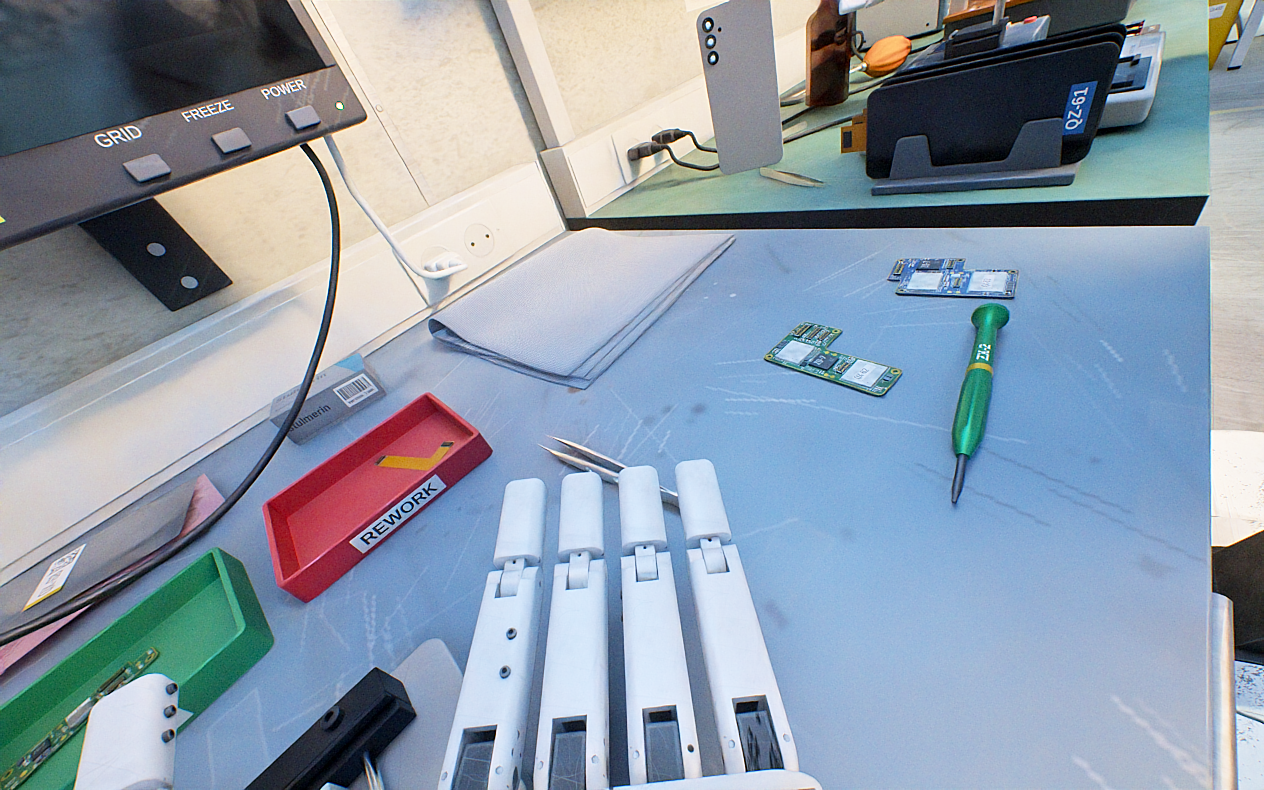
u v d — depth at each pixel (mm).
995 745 110
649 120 643
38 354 333
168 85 220
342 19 415
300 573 208
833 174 452
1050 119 297
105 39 203
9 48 187
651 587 120
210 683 185
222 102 235
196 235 378
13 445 302
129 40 208
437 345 417
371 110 447
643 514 138
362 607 203
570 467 234
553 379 305
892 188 370
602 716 97
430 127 489
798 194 439
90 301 345
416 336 453
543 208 555
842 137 388
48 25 192
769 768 87
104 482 336
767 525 174
